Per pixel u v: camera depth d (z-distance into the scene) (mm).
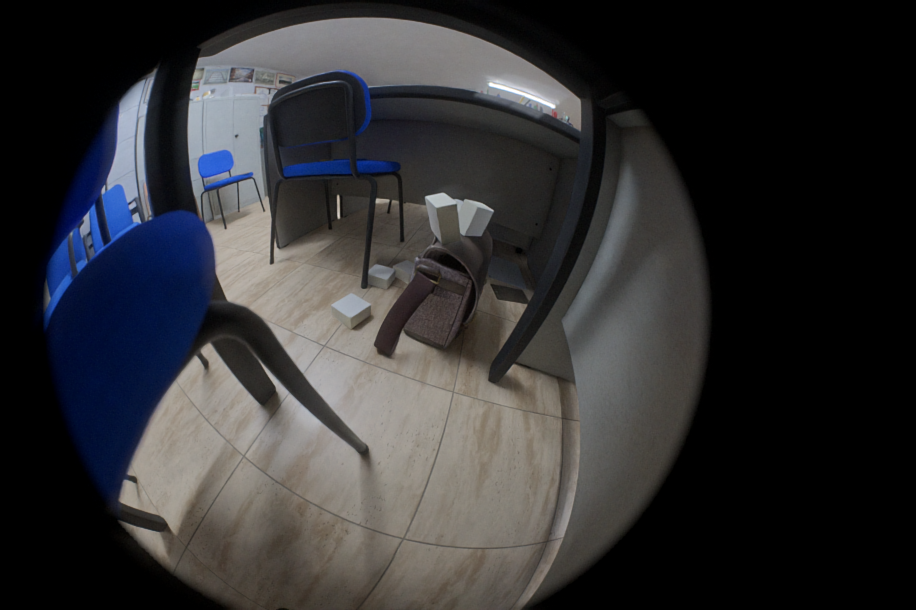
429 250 419
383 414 426
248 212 1811
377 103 537
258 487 267
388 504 275
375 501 280
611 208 186
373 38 854
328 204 1119
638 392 90
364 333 607
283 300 705
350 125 452
